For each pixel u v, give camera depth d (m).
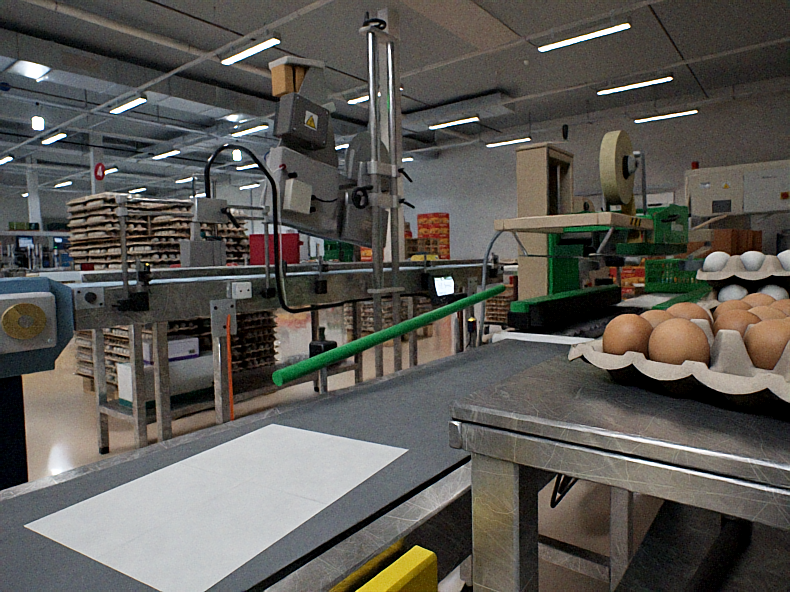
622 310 2.200
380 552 0.444
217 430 0.768
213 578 0.403
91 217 3.379
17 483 1.175
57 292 1.261
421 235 13.714
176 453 0.671
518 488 0.374
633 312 2.172
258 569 0.414
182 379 2.503
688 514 0.906
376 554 0.440
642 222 1.395
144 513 0.511
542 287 2.127
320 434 0.732
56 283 1.259
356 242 2.288
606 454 0.320
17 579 0.409
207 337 3.175
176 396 2.480
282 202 1.877
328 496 0.539
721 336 0.386
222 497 0.542
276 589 0.393
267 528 0.477
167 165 21.551
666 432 0.313
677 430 0.316
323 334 0.973
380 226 2.155
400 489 0.553
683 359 0.379
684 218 1.853
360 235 2.250
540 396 0.400
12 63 9.911
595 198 17.106
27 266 12.562
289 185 1.866
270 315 3.564
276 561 0.425
